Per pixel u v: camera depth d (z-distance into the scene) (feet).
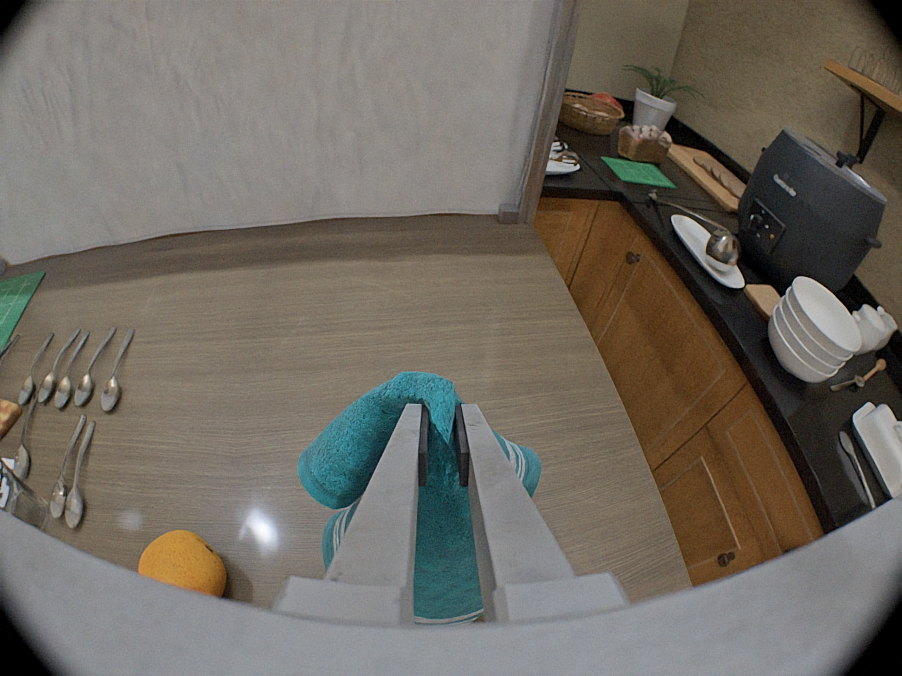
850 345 1.390
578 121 3.541
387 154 1.931
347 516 0.664
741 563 1.691
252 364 1.460
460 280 1.890
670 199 2.815
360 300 1.746
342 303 1.725
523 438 1.359
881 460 1.182
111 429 1.161
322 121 1.745
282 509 1.102
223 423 1.272
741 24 2.843
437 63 1.627
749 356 1.719
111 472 1.050
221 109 1.551
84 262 1.780
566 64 1.588
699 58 3.657
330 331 1.612
